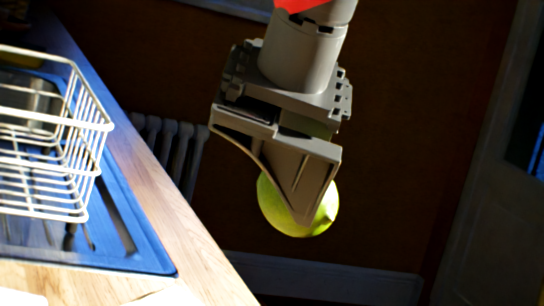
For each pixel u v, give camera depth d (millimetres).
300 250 3459
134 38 2963
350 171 3435
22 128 1171
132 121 2920
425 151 3538
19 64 1678
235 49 667
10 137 1114
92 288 804
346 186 3449
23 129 1172
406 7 3310
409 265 3681
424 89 3448
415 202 3595
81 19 2877
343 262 3552
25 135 1149
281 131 628
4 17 1950
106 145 1279
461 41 3446
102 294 798
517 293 3122
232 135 624
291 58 617
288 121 715
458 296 3430
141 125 2935
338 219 3481
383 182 3508
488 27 3473
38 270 807
